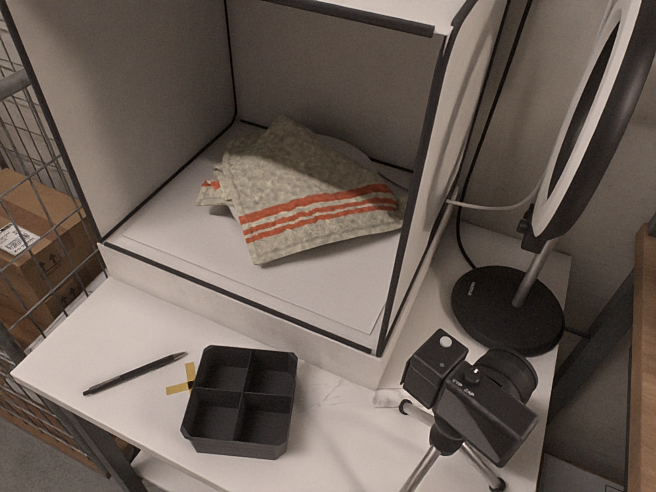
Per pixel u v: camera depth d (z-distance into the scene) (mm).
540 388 684
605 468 1239
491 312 745
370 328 639
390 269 711
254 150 762
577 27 639
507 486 592
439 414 481
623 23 425
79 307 747
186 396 655
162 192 813
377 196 740
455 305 763
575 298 929
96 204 696
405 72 759
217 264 704
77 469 1290
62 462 1300
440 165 560
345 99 836
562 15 638
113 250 724
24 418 1219
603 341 884
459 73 450
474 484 592
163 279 716
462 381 445
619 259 835
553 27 651
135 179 754
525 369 464
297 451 611
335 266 711
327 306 660
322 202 708
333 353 649
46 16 533
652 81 643
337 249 734
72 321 729
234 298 665
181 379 672
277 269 702
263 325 679
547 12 643
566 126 630
